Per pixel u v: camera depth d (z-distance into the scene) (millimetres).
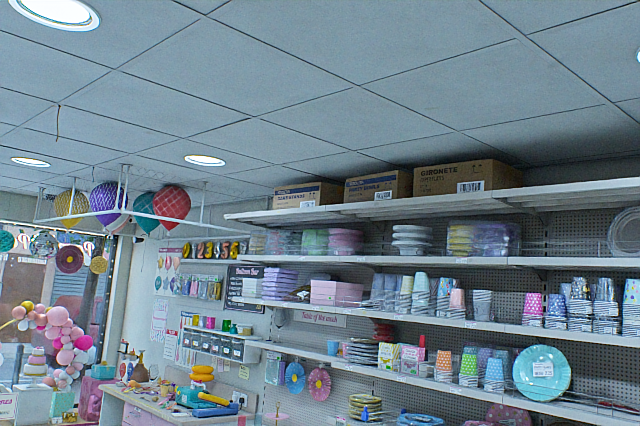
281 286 3532
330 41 1587
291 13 1447
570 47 1502
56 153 3386
